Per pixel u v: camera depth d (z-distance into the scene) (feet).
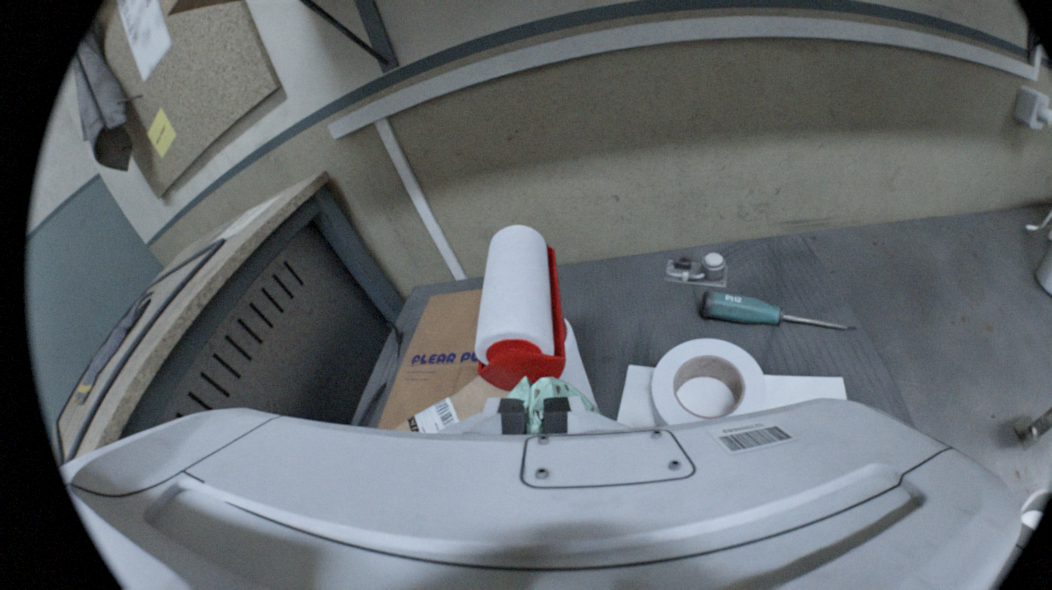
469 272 1.940
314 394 1.417
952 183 1.182
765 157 1.332
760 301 1.187
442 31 1.066
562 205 1.602
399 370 1.474
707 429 0.240
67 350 0.946
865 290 1.163
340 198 1.615
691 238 1.679
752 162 1.359
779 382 1.007
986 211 1.183
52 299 0.831
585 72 1.173
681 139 1.329
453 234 1.756
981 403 0.610
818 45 0.949
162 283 1.247
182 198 1.587
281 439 0.192
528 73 1.186
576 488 0.178
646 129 1.316
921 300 1.014
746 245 1.571
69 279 1.036
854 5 0.788
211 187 1.538
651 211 1.590
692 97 1.199
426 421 1.200
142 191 1.513
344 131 1.295
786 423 0.229
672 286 1.497
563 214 1.637
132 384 0.481
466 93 1.247
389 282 2.044
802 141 1.249
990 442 0.506
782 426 0.226
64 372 0.872
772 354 1.108
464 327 1.594
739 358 0.988
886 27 0.765
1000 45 0.556
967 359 0.745
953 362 0.771
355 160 1.459
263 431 0.196
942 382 0.749
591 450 0.221
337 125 1.272
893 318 1.017
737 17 0.912
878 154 1.204
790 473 0.165
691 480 0.177
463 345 1.506
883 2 0.730
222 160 1.410
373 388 1.442
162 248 1.971
